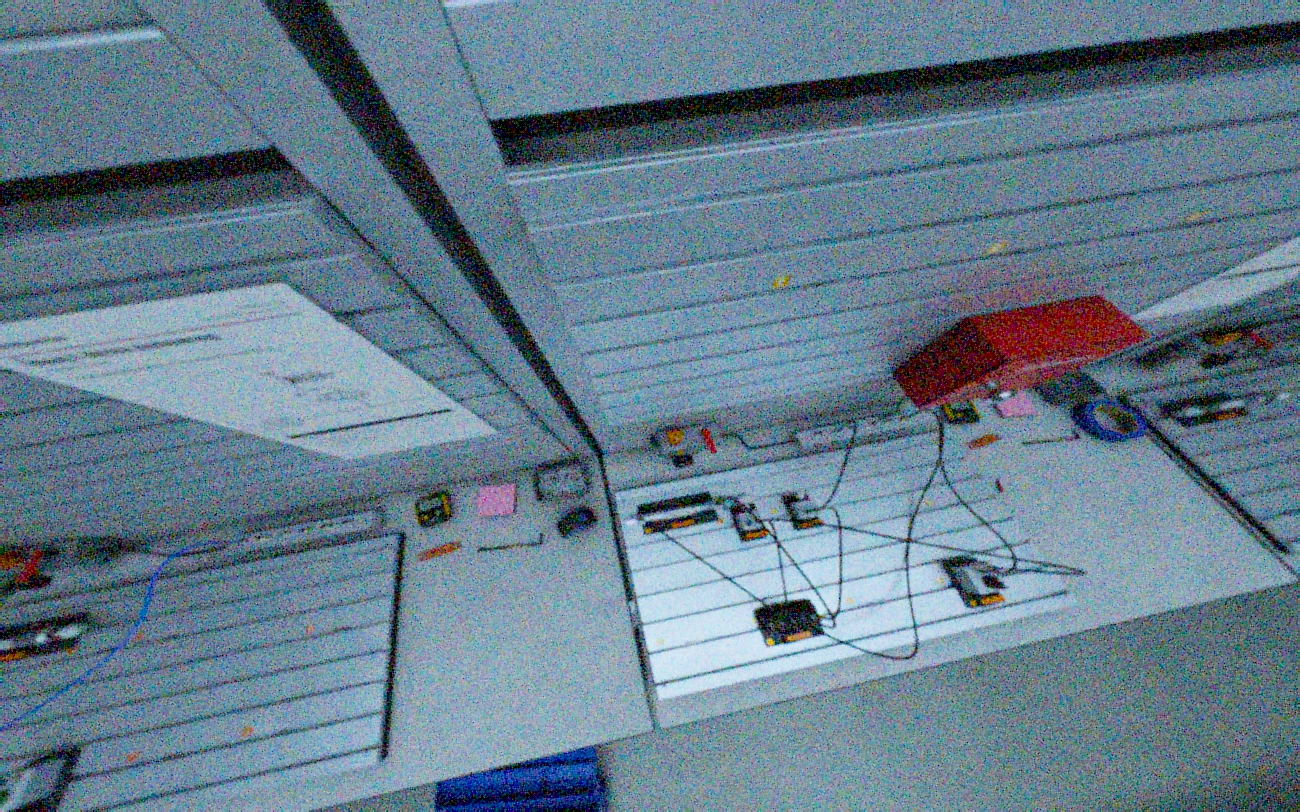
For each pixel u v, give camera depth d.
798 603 0.579
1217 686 1.110
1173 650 1.158
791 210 0.222
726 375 0.442
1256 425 0.711
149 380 0.253
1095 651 1.163
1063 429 0.741
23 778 0.482
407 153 0.211
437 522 0.676
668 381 0.426
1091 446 0.721
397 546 0.660
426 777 0.512
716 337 0.350
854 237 0.262
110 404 0.273
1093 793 1.005
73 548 0.589
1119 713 1.087
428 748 0.527
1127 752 1.044
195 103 0.139
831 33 0.156
